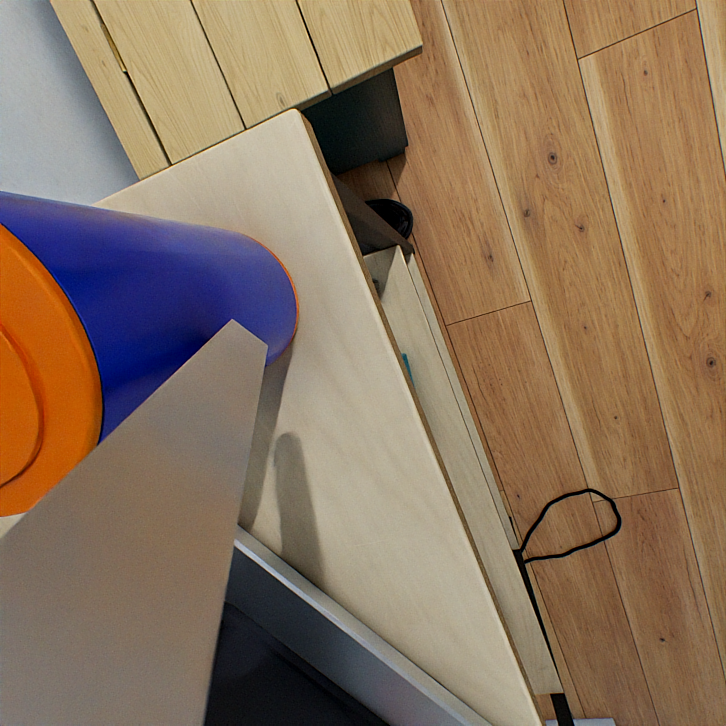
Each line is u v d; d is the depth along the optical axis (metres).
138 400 0.069
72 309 0.056
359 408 0.157
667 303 0.902
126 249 0.073
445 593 0.178
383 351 0.148
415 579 0.179
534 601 0.852
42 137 0.479
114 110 0.544
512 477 1.099
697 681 1.201
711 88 0.775
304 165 0.133
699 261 0.867
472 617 0.180
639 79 0.789
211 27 0.494
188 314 0.082
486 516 0.589
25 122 0.464
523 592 0.619
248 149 0.135
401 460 0.161
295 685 0.183
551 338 0.968
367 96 0.562
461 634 0.184
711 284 0.876
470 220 0.919
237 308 0.102
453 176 0.897
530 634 0.642
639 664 1.218
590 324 0.944
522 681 0.187
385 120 0.668
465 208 0.913
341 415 0.160
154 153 0.553
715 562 1.074
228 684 0.165
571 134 0.836
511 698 0.191
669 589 1.123
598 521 1.096
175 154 0.548
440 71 0.841
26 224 0.058
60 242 0.061
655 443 1.004
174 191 0.143
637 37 0.770
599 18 0.771
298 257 0.143
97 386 0.059
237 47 0.496
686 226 0.851
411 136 0.887
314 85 0.494
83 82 0.581
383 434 0.159
